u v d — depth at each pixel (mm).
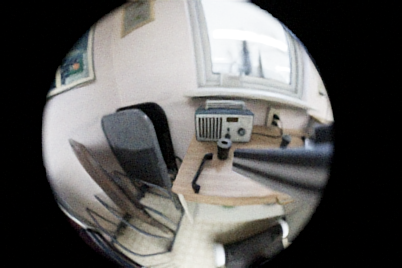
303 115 355
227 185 240
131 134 406
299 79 295
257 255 188
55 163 164
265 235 293
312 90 234
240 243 315
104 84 481
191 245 462
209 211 606
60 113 201
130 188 786
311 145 199
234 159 59
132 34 353
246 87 483
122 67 507
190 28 347
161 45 398
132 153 490
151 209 355
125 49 424
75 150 164
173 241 484
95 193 416
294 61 259
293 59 255
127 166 575
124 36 356
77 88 282
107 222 420
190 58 421
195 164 324
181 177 284
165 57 439
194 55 462
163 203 829
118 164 679
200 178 274
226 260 238
